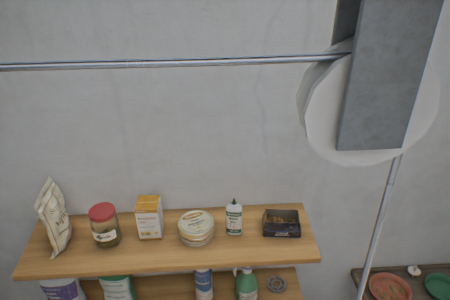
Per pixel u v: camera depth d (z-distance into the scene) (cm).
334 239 136.5
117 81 98.7
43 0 87.1
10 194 116.2
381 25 10.8
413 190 126.1
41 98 99.9
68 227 108.9
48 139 106.7
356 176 121.3
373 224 133.6
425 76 12.3
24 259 107.3
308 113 12.7
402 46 11.2
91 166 112.6
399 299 135.4
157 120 105.6
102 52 94.4
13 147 107.4
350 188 123.9
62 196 108.7
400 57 11.4
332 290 152.4
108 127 105.8
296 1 90.8
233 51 96.3
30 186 115.0
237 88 101.9
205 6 90.0
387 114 12.5
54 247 107.1
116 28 91.5
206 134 109.1
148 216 107.4
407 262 145.9
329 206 127.7
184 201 122.4
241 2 90.1
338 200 126.4
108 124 105.3
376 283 140.9
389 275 142.1
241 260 106.1
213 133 109.1
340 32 12.9
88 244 111.5
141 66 12.1
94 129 105.9
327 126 13.0
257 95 103.4
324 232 134.3
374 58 11.4
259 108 105.7
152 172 115.2
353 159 13.9
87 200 119.4
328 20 93.8
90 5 88.3
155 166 114.1
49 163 111.0
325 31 95.2
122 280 118.9
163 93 101.3
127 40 93.2
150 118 105.1
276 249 109.2
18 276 102.7
